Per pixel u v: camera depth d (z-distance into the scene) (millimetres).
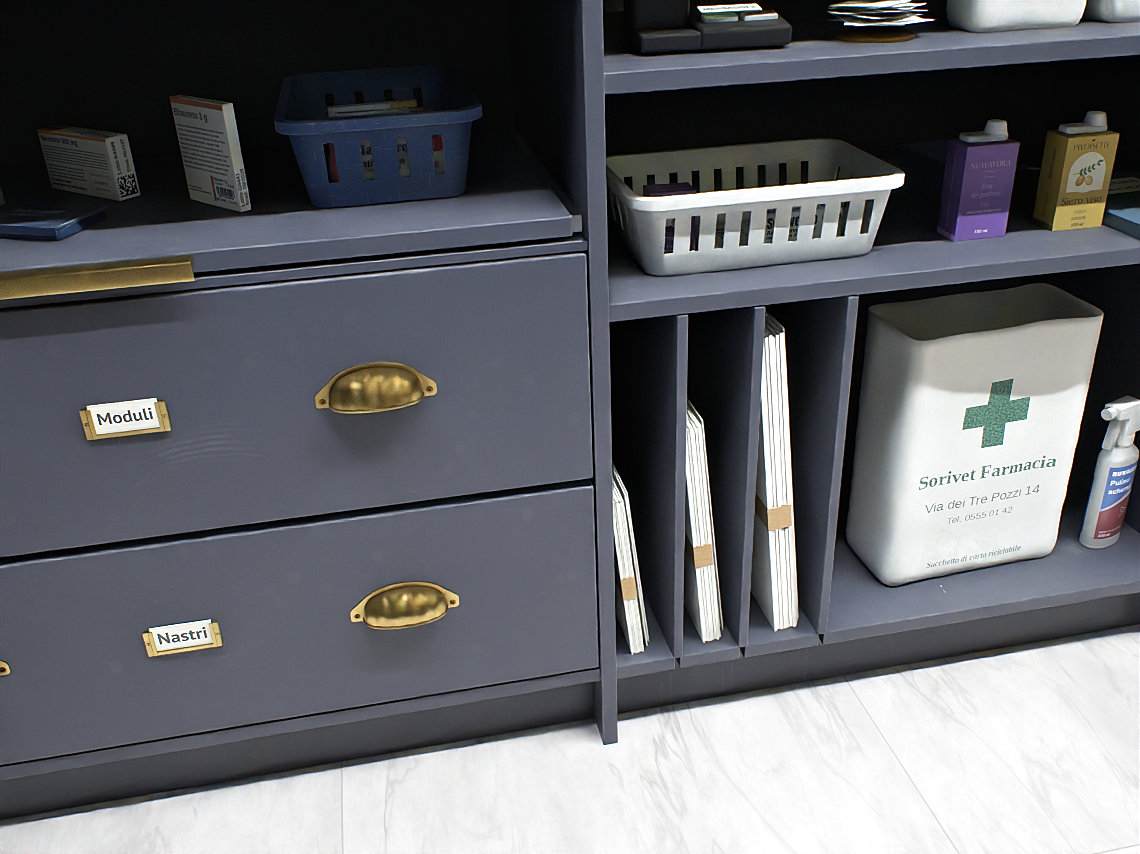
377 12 1299
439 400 1048
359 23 1300
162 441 1010
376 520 1096
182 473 1029
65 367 959
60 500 1016
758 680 1376
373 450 1059
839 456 1177
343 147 1012
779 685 1388
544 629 1205
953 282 1107
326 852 1177
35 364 952
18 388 959
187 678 1138
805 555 1300
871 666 1406
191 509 1048
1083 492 1560
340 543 1100
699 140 1454
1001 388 1272
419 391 1025
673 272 1102
